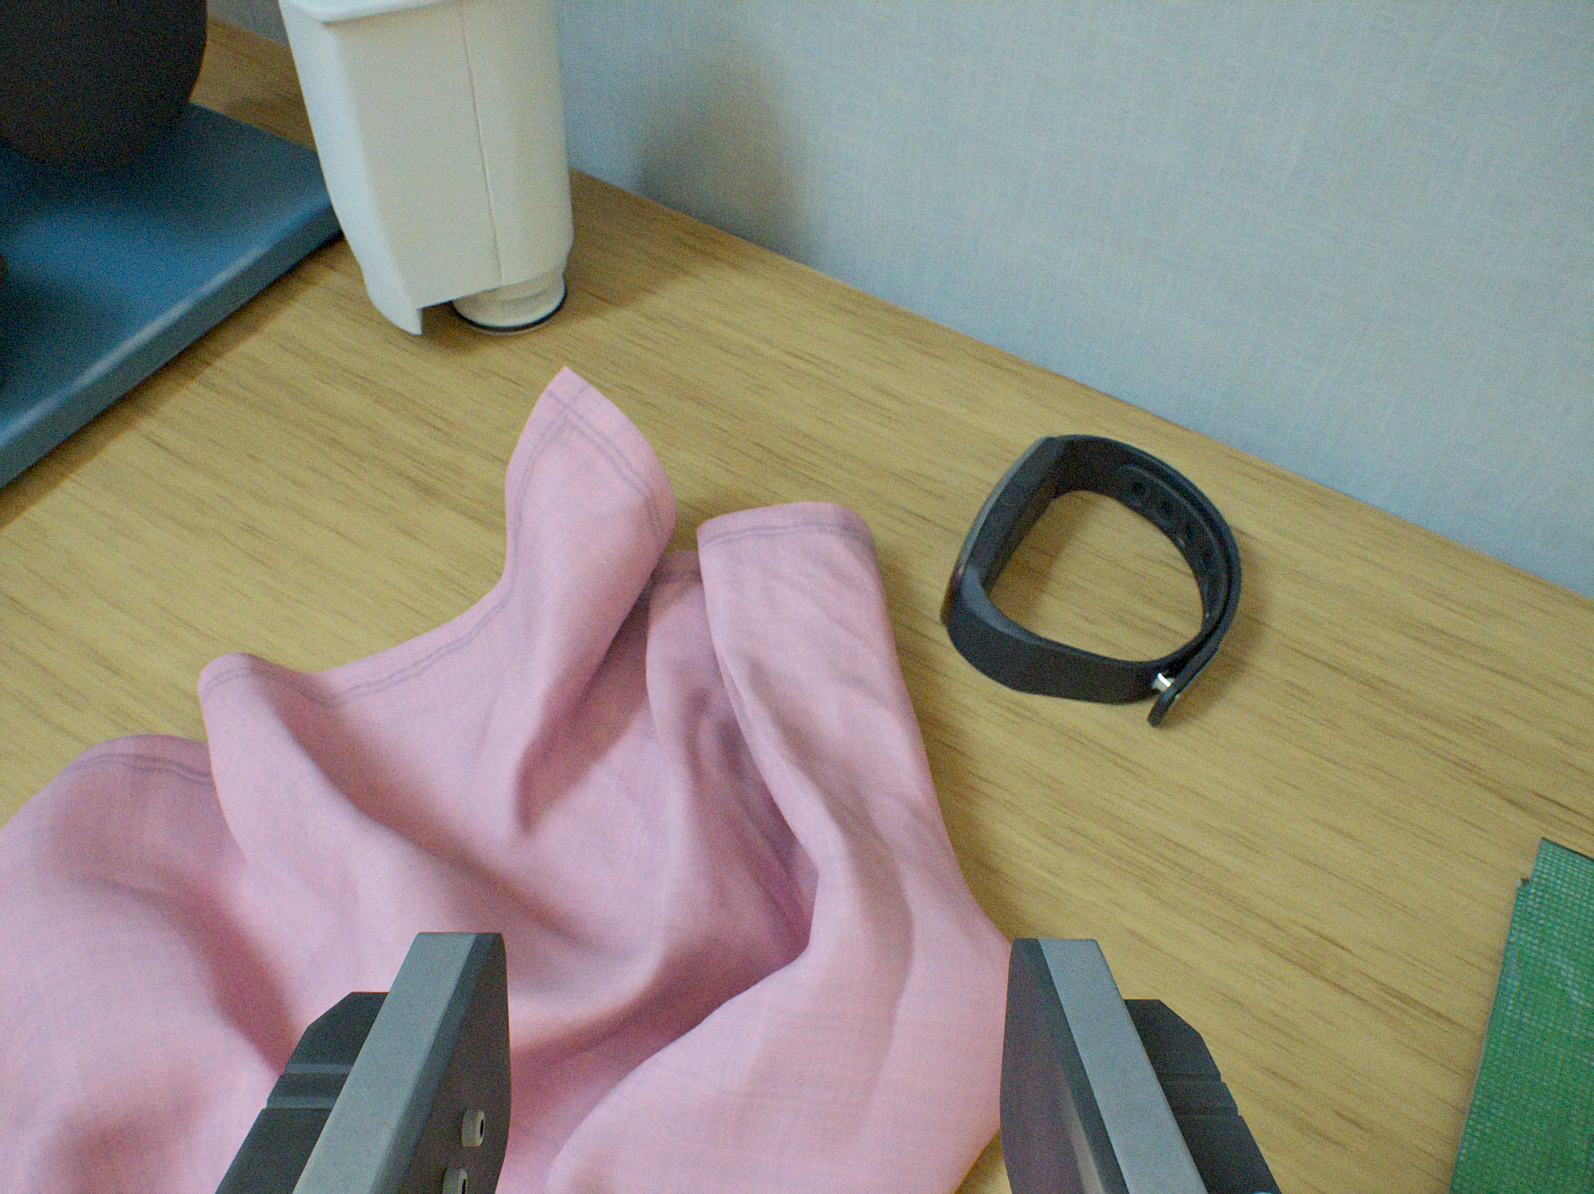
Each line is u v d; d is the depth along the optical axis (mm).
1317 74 319
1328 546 357
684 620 315
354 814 260
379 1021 105
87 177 406
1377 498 386
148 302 372
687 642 310
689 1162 231
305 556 342
